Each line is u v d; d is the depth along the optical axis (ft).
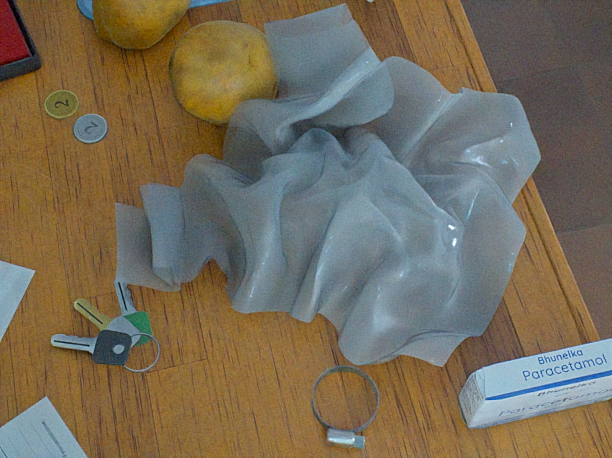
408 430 1.962
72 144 2.262
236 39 2.109
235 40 2.107
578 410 1.990
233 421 1.963
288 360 2.025
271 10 2.459
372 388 2.001
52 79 2.345
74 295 2.085
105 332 2.023
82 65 2.367
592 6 6.404
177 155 2.254
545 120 5.983
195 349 2.033
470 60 2.401
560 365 1.822
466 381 1.870
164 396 1.985
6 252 2.129
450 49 2.413
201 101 2.092
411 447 1.946
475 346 2.049
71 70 2.359
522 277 2.126
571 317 2.085
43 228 2.158
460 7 2.476
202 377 2.005
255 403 1.981
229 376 2.007
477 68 2.388
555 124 5.970
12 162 2.235
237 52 2.088
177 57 2.083
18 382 1.993
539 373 1.813
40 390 1.986
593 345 1.842
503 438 1.959
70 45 2.394
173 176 2.227
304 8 2.465
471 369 2.025
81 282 2.099
